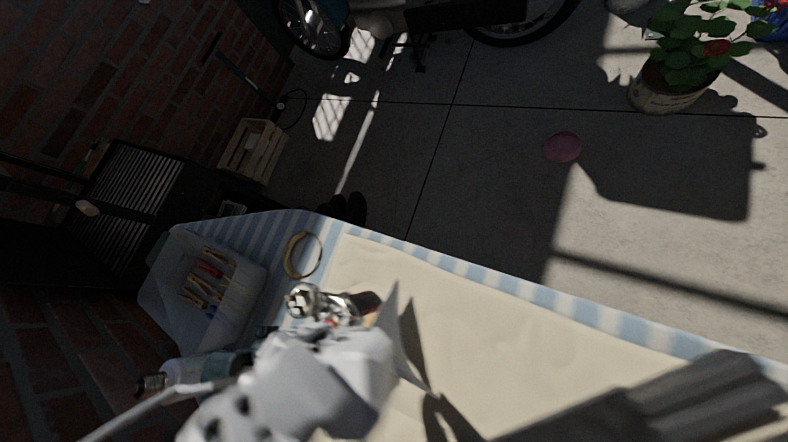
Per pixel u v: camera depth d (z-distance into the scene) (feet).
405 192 4.421
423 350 0.955
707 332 2.569
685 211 2.933
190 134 5.337
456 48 5.033
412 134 4.765
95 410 1.413
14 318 1.845
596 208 3.273
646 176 3.181
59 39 3.696
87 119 4.095
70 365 1.644
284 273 1.329
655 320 2.739
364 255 1.174
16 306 1.973
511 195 3.728
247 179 5.912
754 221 2.695
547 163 3.680
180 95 5.049
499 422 0.805
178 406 1.636
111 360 1.799
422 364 0.941
